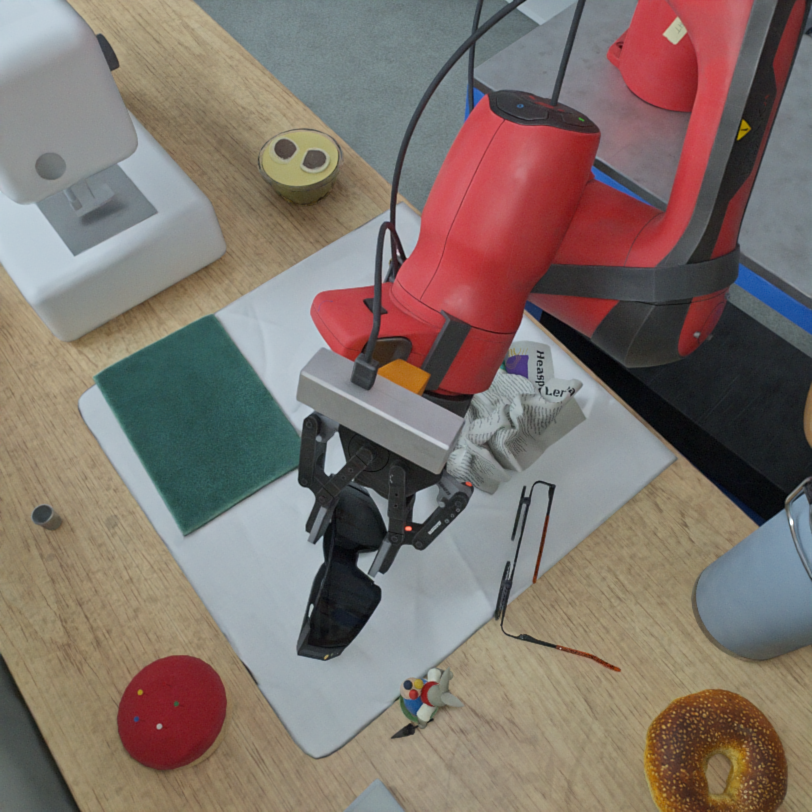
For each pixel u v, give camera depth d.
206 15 0.936
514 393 0.652
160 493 0.611
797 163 0.835
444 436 0.365
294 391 0.665
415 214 0.770
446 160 0.422
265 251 0.747
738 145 0.388
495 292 0.425
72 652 0.555
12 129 0.499
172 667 0.507
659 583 0.581
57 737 0.526
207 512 0.602
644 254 0.433
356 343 0.412
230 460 0.625
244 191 0.787
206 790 0.510
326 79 2.007
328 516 0.550
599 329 0.464
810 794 0.510
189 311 0.710
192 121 0.841
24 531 0.601
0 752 0.560
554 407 0.606
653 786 0.497
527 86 0.898
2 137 0.499
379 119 1.930
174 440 0.635
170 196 0.669
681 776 0.492
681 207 0.414
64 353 0.686
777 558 0.432
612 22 0.960
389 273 0.492
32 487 0.620
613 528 0.604
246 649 0.555
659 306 0.429
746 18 0.360
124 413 0.647
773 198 0.808
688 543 0.598
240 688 0.543
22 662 0.551
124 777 0.514
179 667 0.507
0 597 0.575
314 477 0.536
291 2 2.175
